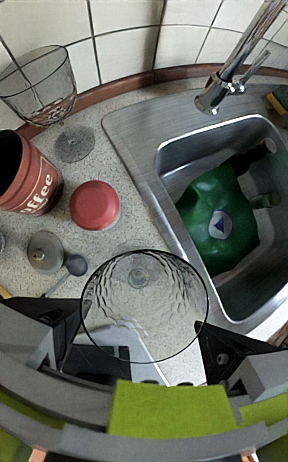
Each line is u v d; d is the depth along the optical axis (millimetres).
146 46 157
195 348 263
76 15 71
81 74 171
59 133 242
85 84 195
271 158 336
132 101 252
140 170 251
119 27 110
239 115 267
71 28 87
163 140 254
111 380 214
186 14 99
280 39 125
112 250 251
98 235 249
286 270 313
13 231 237
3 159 174
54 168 208
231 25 116
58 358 60
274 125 275
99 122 248
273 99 261
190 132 258
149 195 251
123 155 247
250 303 303
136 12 89
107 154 249
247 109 269
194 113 258
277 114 285
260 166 385
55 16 61
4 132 131
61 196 244
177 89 259
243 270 429
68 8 57
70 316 73
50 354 51
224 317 264
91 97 222
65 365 223
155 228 256
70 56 130
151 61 194
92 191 187
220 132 302
